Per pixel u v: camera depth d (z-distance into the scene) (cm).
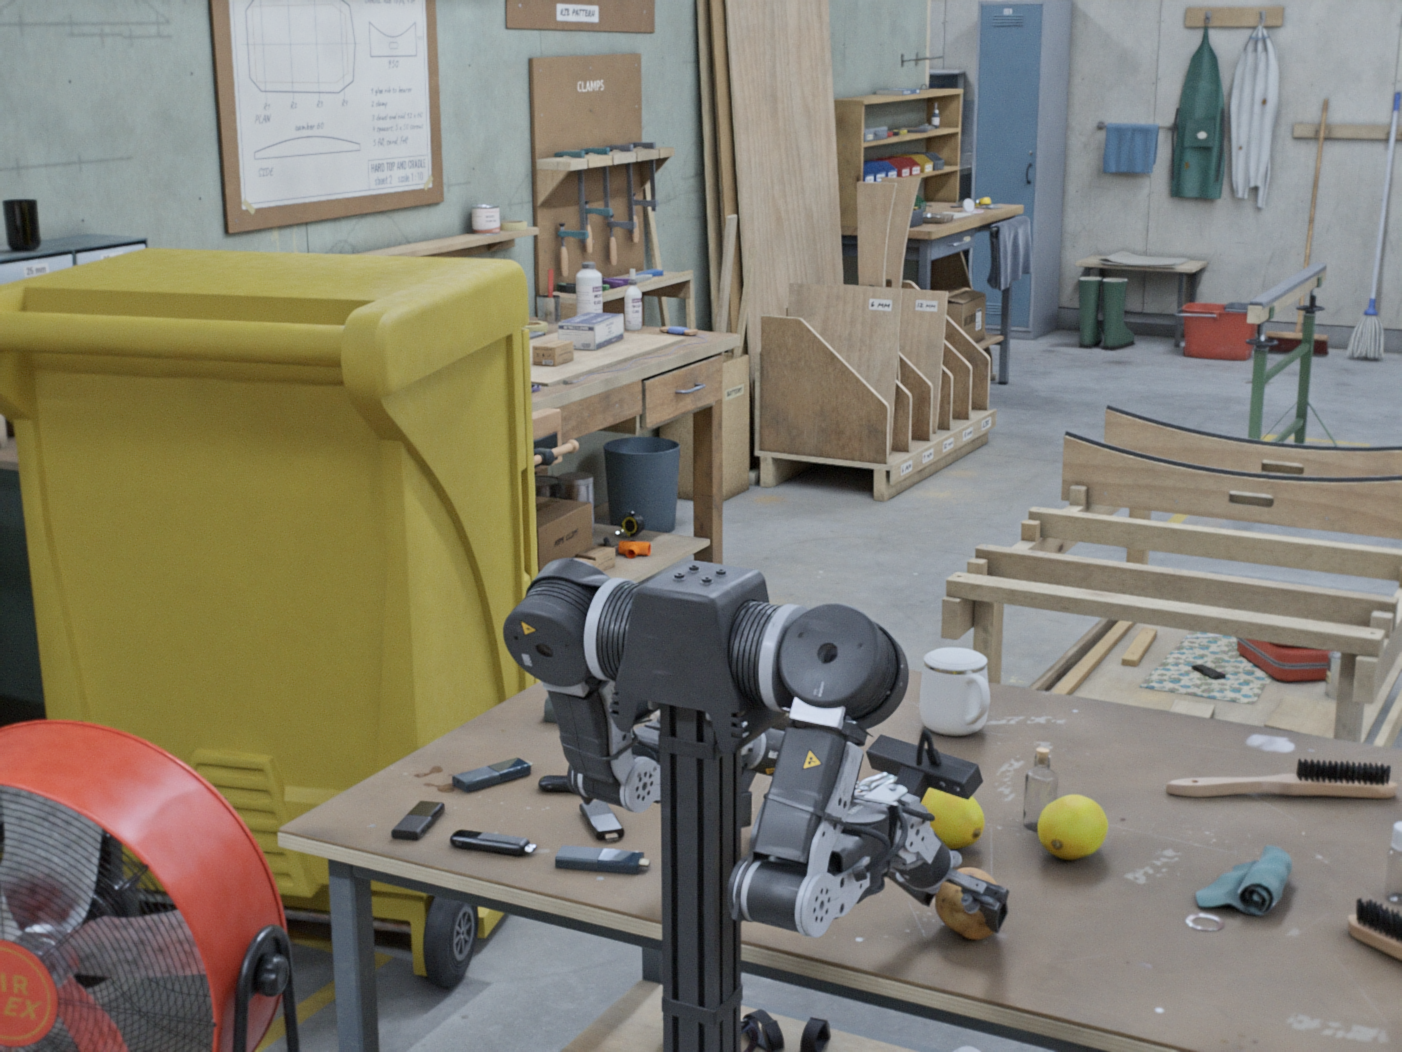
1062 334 1071.8
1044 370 965.8
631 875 221.7
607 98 654.5
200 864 270.3
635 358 550.2
